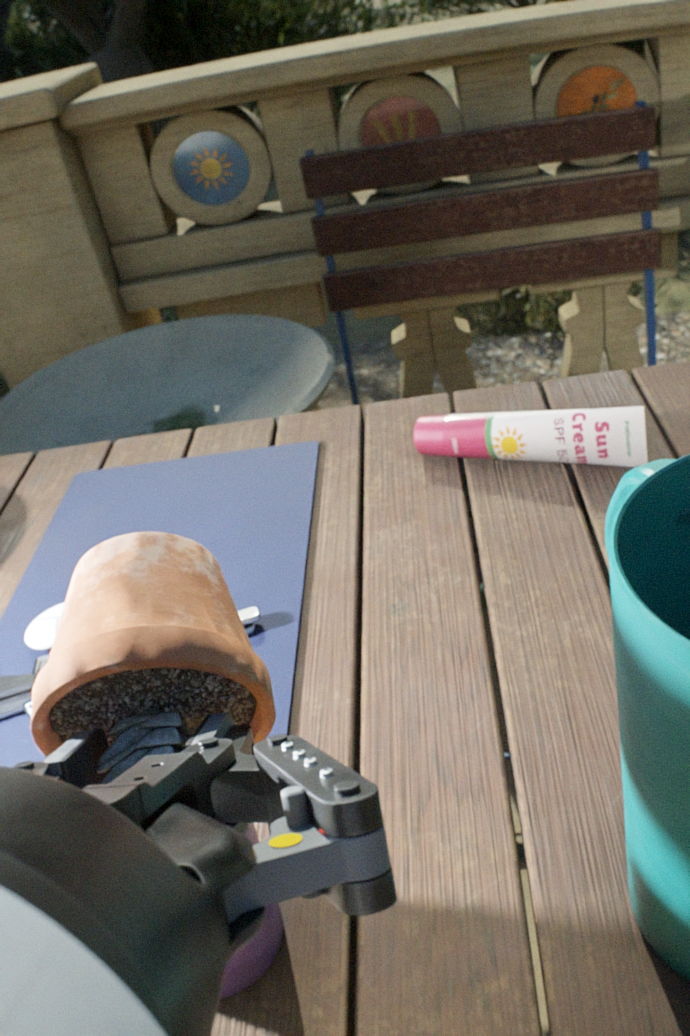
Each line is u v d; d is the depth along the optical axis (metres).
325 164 1.086
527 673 0.474
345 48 1.062
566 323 1.328
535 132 1.049
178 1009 0.114
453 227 1.117
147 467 0.732
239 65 1.102
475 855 0.389
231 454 0.725
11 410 1.104
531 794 0.411
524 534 0.575
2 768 0.136
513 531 0.579
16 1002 0.074
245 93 1.120
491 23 1.043
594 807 0.398
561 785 0.412
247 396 1.119
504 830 0.397
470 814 0.408
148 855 0.133
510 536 0.575
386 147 1.070
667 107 1.122
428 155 1.073
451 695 0.471
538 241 1.208
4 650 0.565
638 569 0.288
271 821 0.213
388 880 0.170
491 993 0.336
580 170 1.172
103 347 1.209
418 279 1.150
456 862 0.388
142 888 0.124
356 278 1.154
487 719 0.453
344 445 0.710
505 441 0.630
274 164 1.188
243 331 1.191
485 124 1.147
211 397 1.149
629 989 0.327
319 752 0.203
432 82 1.117
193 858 0.152
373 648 0.512
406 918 0.370
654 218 1.181
